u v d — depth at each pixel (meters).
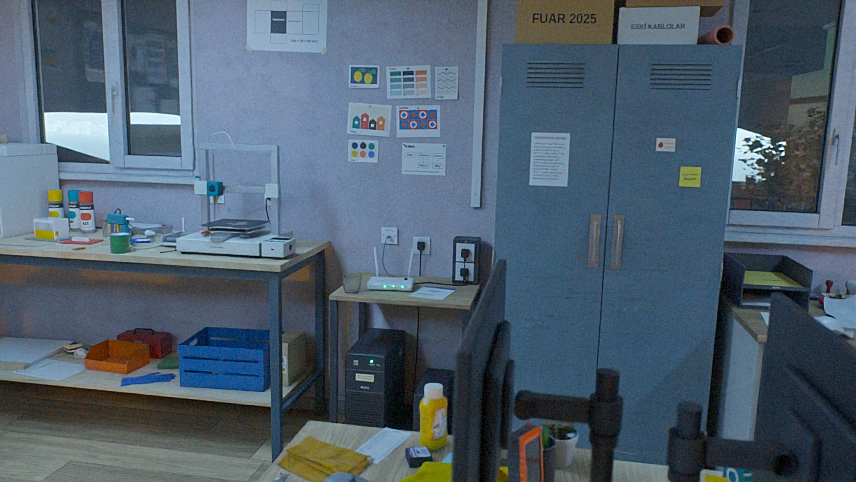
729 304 2.848
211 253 3.027
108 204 3.639
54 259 3.041
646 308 2.808
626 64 2.675
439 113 3.251
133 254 2.962
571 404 0.978
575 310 2.861
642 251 2.776
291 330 3.392
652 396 2.860
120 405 3.611
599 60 2.690
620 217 2.769
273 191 3.070
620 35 2.758
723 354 2.915
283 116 3.391
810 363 0.944
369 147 3.337
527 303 2.892
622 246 2.787
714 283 2.746
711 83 2.631
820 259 3.054
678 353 2.813
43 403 3.612
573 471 1.512
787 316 1.044
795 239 3.017
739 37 2.992
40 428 3.323
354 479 1.391
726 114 2.639
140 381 3.234
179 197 3.559
